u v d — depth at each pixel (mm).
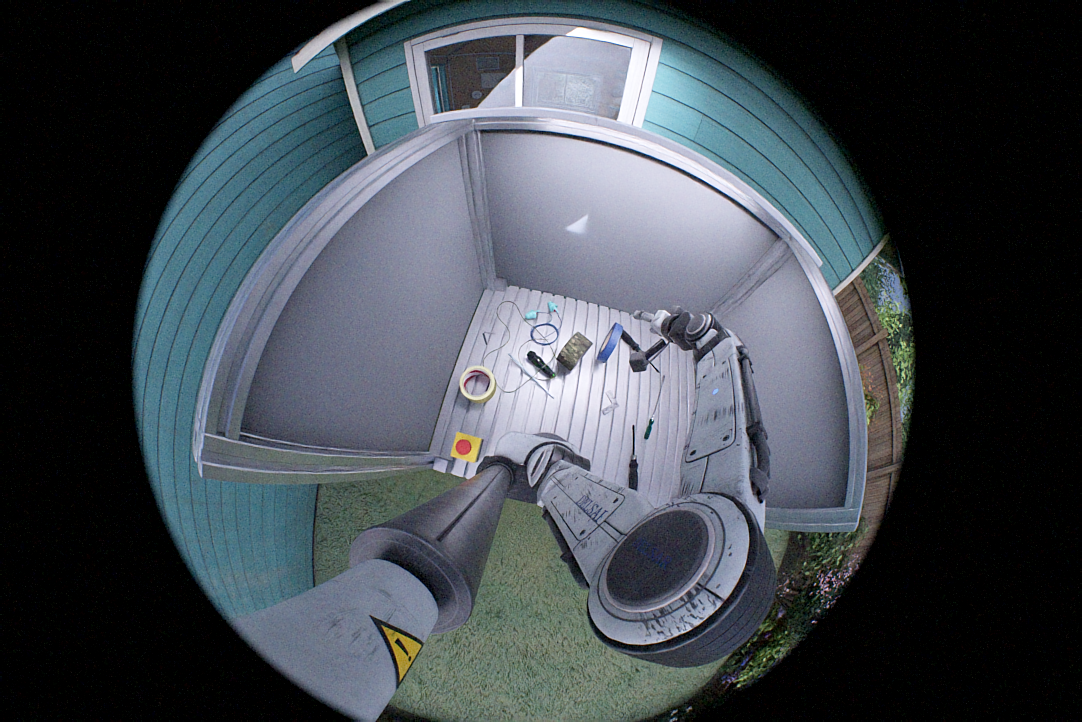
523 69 259
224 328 64
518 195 457
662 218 400
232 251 314
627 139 242
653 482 565
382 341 327
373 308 285
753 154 217
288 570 557
